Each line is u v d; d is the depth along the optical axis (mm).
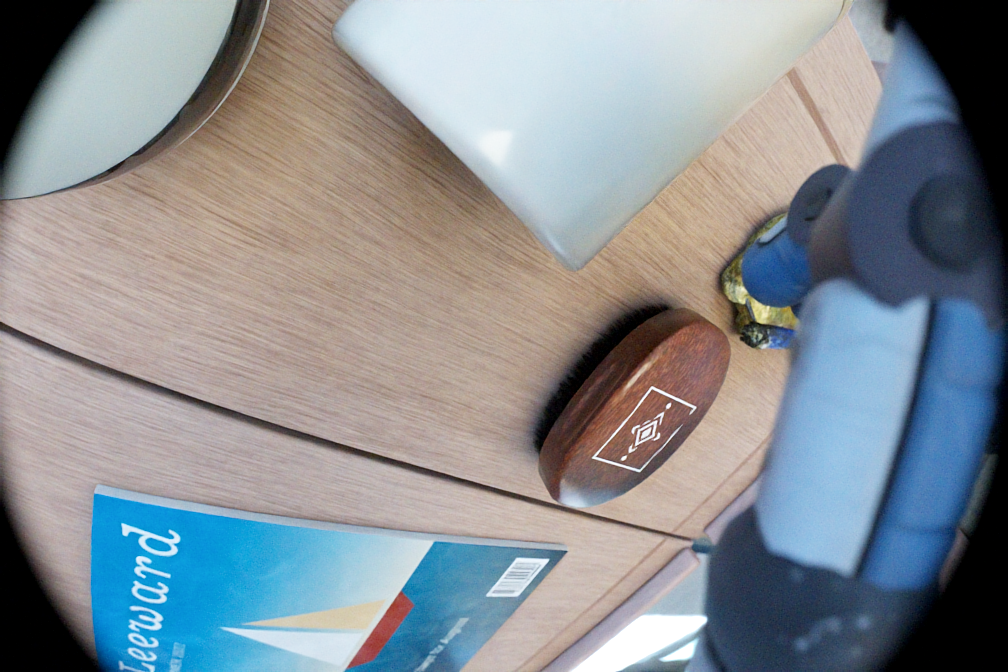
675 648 2223
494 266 189
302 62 132
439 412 219
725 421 300
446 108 76
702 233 213
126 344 157
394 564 260
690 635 2182
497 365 216
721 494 353
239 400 184
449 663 351
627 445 215
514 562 297
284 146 143
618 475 227
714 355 206
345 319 180
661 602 1786
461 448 236
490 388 222
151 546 200
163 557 206
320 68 135
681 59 78
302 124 141
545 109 77
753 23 78
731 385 282
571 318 215
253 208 149
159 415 175
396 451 224
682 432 224
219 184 142
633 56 76
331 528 232
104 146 76
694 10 74
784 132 198
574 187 86
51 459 168
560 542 313
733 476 344
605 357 209
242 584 232
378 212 163
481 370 214
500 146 79
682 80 81
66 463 172
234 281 159
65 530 187
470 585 296
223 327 166
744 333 240
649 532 350
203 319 162
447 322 195
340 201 157
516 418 237
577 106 78
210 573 221
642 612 386
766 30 81
